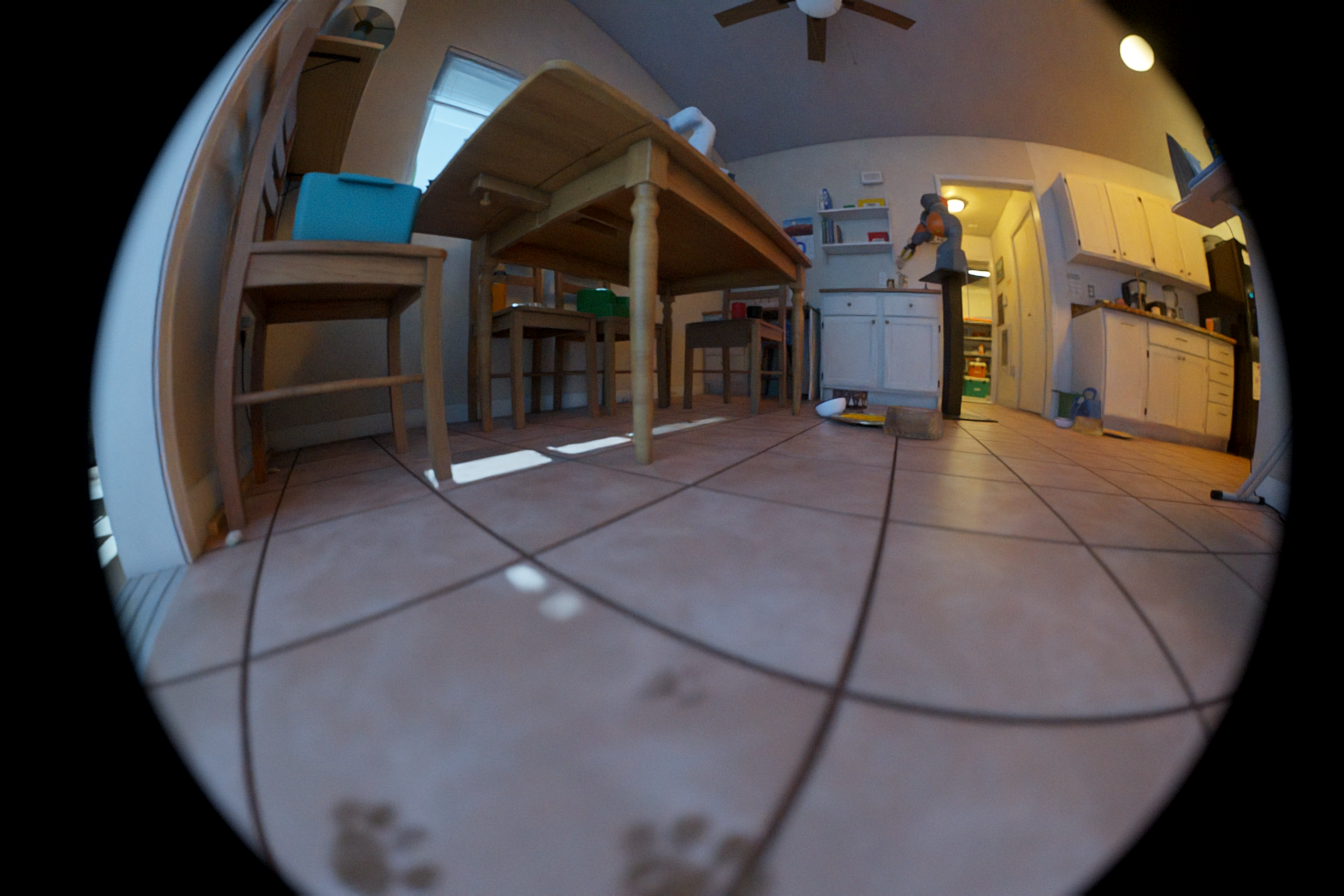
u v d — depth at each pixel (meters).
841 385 2.646
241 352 0.427
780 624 0.253
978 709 0.131
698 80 2.079
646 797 0.112
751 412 1.712
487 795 0.096
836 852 0.074
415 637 0.196
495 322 1.239
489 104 1.173
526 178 0.708
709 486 0.608
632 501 0.532
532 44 1.165
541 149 0.592
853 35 1.297
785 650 0.222
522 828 0.083
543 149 0.593
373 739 0.099
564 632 0.238
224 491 0.217
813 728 0.152
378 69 0.585
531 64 1.232
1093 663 0.114
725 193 0.877
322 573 0.232
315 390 0.369
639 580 0.320
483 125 0.456
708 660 0.216
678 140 0.617
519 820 0.087
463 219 0.860
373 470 0.623
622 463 0.759
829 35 1.364
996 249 3.242
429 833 0.062
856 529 0.420
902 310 2.279
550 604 0.271
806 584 0.307
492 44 0.976
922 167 2.189
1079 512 0.363
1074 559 0.249
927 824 0.073
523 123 0.483
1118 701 0.071
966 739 0.113
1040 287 2.121
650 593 0.299
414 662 0.171
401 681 0.150
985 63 1.006
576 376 2.057
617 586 0.308
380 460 0.715
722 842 0.088
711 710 0.172
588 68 1.560
